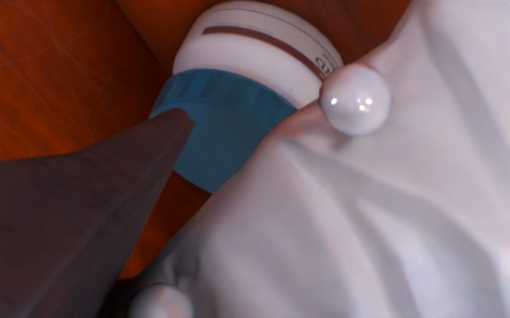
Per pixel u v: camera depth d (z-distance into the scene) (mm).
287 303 83
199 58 328
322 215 81
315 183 83
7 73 324
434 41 81
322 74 327
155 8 358
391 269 81
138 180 77
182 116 99
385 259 81
